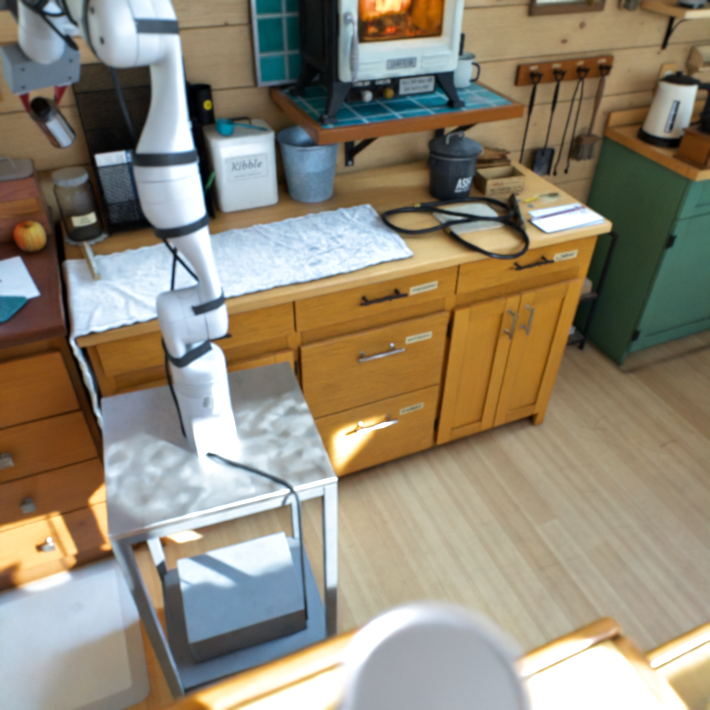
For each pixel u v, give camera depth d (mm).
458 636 176
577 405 2526
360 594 1875
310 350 1711
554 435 2395
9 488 1615
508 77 2160
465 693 164
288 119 1943
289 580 1555
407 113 1682
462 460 2290
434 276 1729
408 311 1796
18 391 1458
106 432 1212
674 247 2339
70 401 1531
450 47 1602
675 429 2429
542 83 2205
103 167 1662
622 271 2567
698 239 2382
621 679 587
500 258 1711
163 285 1555
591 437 2389
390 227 1782
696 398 2569
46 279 1507
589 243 1899
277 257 1669
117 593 1852
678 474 2254
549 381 2254
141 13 794
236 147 1773
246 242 1728
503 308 1921
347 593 1876
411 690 165
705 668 783
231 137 1756
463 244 1735
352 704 162
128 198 1752
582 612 1840
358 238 1758
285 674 404
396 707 161
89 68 1647
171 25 821
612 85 2355
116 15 777
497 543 2019
